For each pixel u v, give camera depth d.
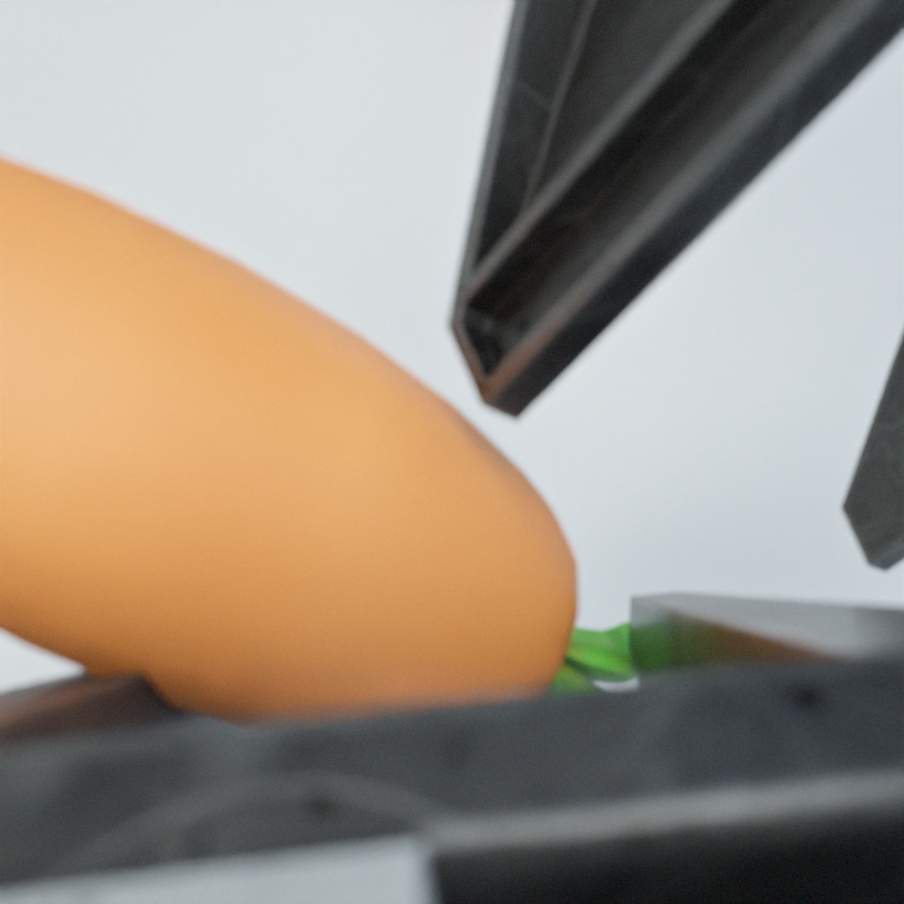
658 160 0.099
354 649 0.105
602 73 0.107
